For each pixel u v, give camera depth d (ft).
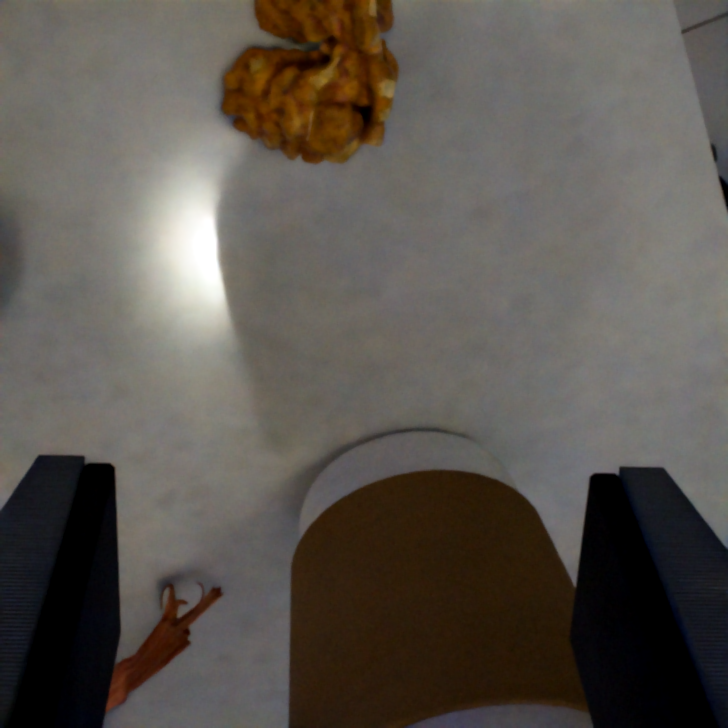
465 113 0.771
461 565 0.791
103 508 0.296
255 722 1.088
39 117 0.738
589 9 0.741
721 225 0.843
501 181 0.802
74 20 0.707
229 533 0.953
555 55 0.756
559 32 0.747
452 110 0.769
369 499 0.850
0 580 0.266
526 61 0.756
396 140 0.776
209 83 0.739
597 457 0.954
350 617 0.785
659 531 0.292
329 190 0.791
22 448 0.880
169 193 0.778
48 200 0.770
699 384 0.924
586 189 0.814
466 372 0.890
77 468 0.306
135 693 1.047
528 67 0.758
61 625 0.258
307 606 0.829
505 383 0.900
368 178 0.789
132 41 0.718
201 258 0.808
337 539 0.841
